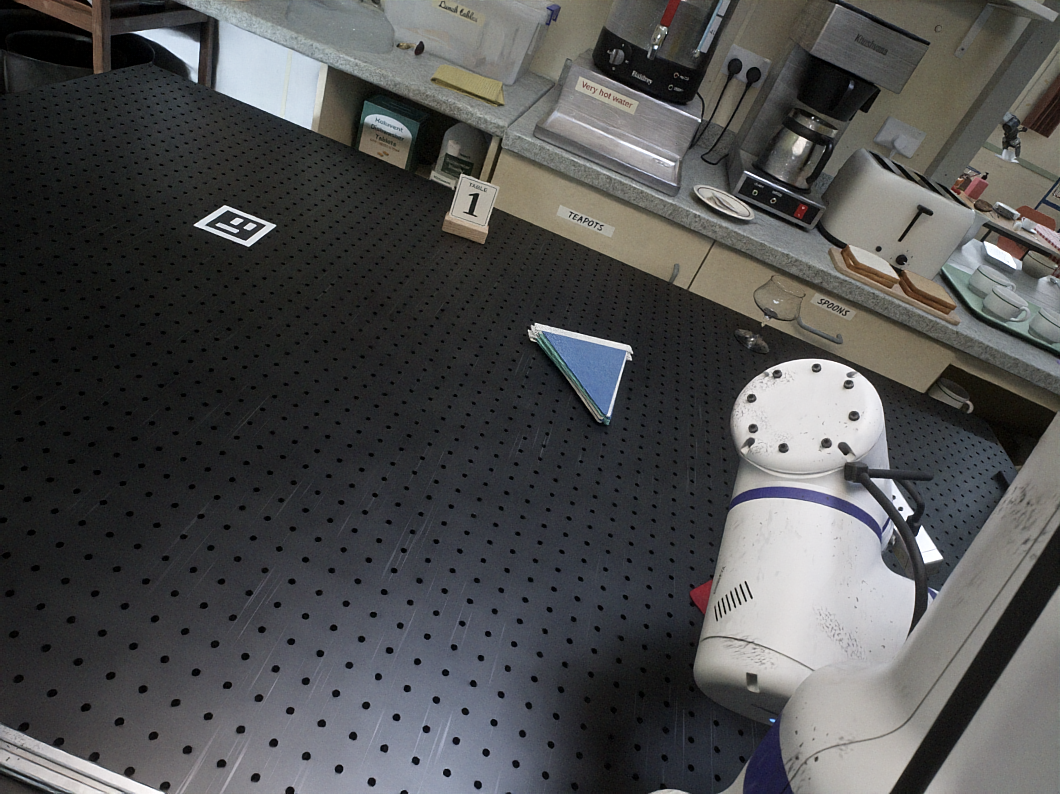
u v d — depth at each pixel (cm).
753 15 165.5
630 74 148.3
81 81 113.7
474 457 75.6
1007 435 206.2
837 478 41.3
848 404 42.7
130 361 68.6
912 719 18.8
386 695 51.5
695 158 170.7
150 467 59.8
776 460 42.6
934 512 101.1
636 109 151.8
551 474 77.8
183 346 73.0
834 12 127.1
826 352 134.4
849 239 150.5
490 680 55.5
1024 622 13.7
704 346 117.2
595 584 67.4
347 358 81.2
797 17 163.7
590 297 116.4
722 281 143.6
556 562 67.8
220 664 48.9
